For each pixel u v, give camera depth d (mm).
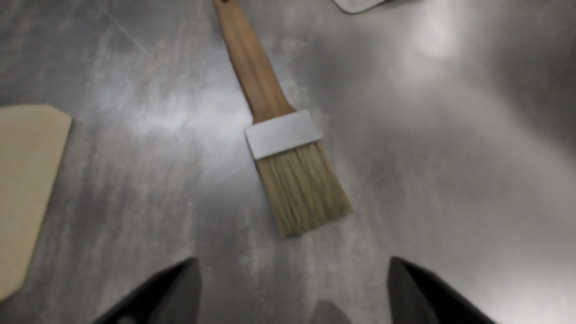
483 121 226
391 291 138
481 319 112
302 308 173
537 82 241
